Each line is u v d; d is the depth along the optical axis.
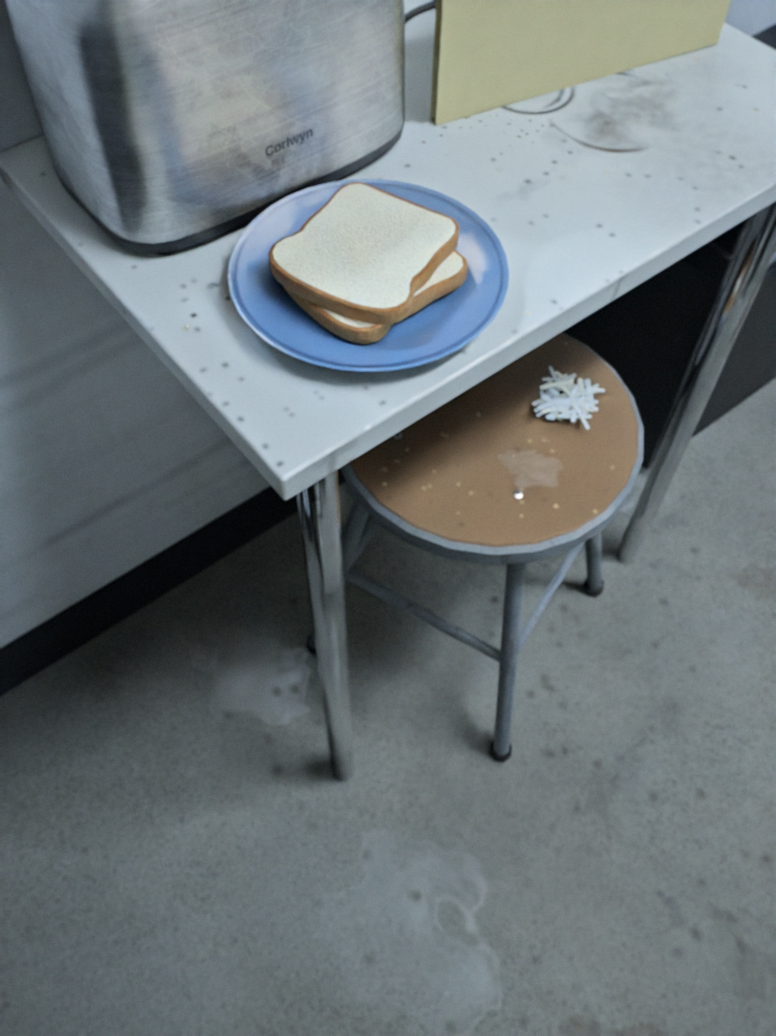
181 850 1.169
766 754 1.244
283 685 1.294
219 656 1.317
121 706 1.274
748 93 0.813
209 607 1.361
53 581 1.189
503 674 1.102
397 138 0.755
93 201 0.672
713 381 1.065
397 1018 1.067
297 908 1.132
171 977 1.088
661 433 1.401
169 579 1.352
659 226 0.713
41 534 1.114
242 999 1.076
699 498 1.477
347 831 1.183
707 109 0.799
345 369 0.604
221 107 0.619
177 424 1.136
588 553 1.276
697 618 1.357
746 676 1.307
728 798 1.211
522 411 0.987
